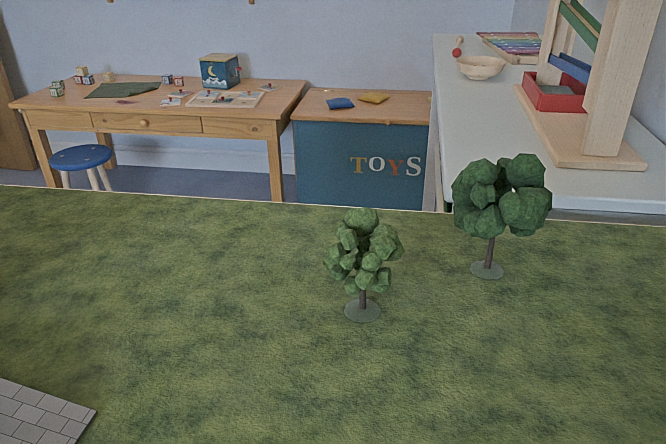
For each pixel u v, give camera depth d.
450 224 0.596
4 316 0.461
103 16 2.467
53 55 2.608
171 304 0.473
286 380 0.392
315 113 2.114
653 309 0.461
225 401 0.376
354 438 0.347
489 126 0.861
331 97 2.311
